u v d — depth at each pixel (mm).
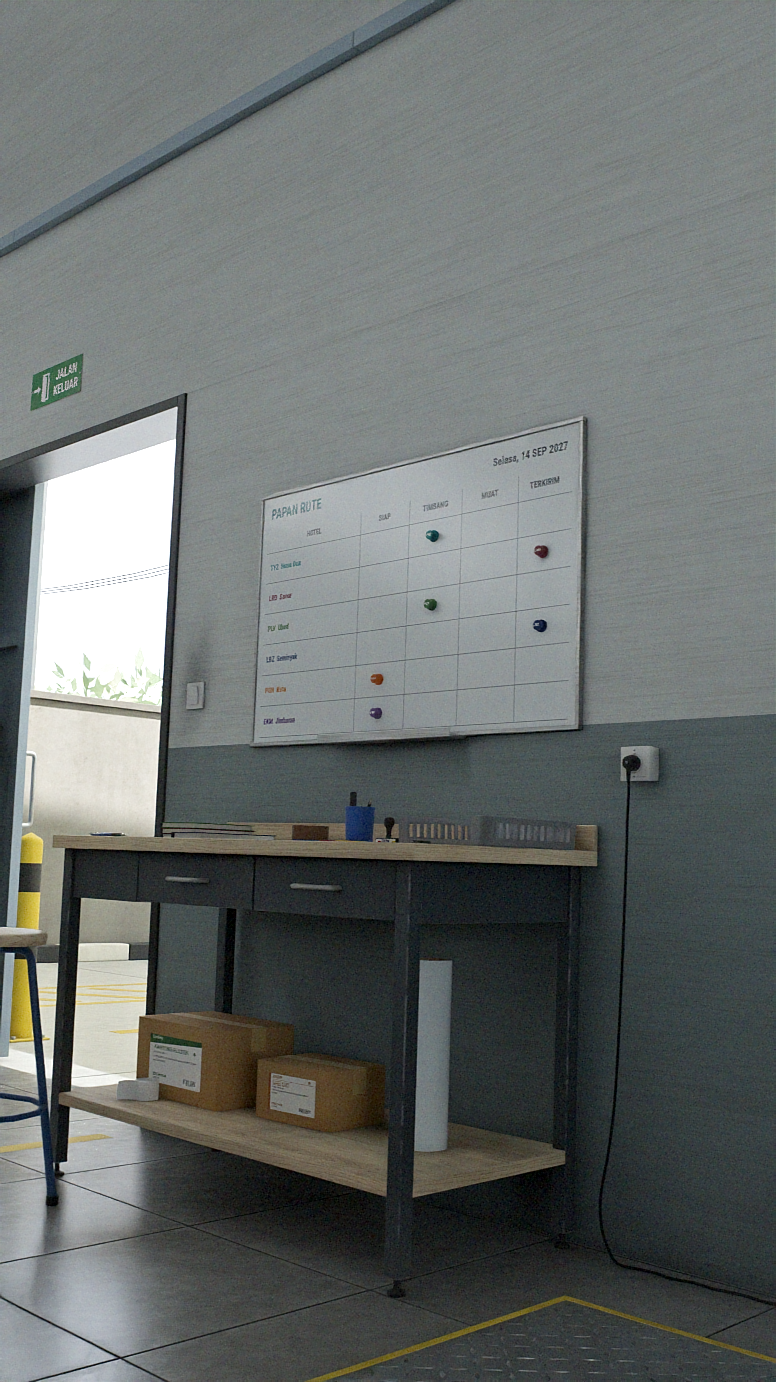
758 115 3070
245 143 4478
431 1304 2625
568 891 3128
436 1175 2775
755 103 3079
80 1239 2980
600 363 3320
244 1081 3450
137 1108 3386
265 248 4335
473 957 3402
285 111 4341
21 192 5565
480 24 3747
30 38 5673
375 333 3916
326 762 3865
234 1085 3426
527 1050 3250
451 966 3086
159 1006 4295
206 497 4411
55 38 5514
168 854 3348
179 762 4358
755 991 2844
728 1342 2454
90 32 5311
